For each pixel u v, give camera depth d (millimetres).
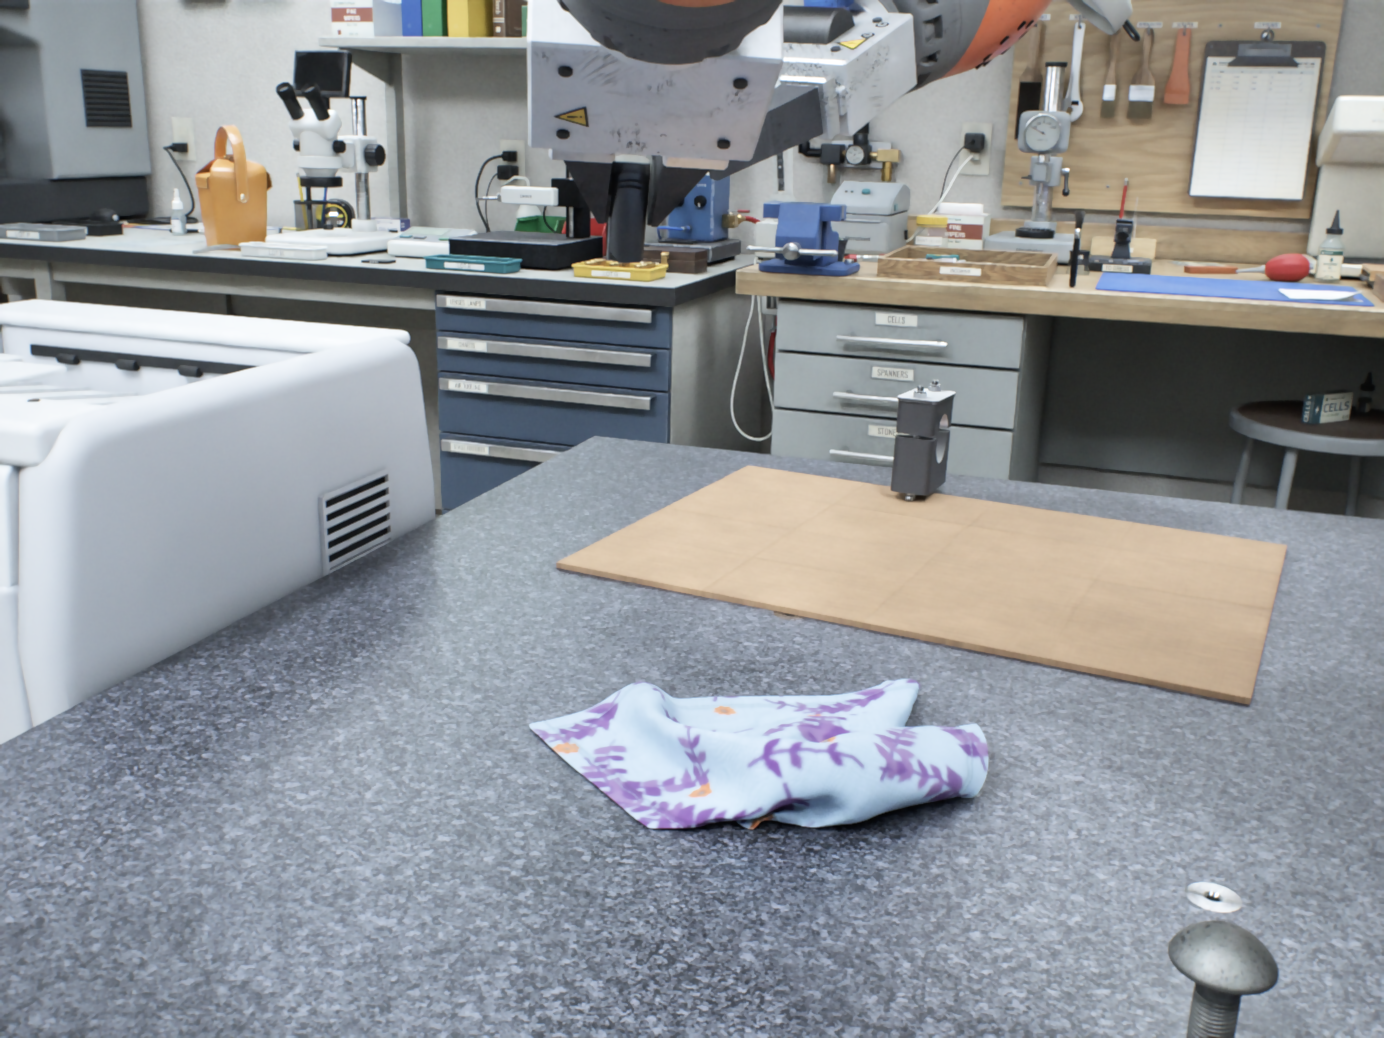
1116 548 905
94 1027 411
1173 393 2920
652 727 590
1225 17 2692
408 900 482
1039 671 704
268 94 3496
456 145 3358
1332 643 754
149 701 639
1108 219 2898
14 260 3036
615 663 699
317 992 430
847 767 528
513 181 3329
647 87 545
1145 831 544
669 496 1016
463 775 575
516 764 586
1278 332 2817
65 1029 410
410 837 525
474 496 2772
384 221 3235
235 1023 415
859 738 549
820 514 966
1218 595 817
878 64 759
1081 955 461
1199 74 2735
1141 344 2915
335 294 2781
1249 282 2413
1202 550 906
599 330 2578
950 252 2601
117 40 3452
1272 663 723
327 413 812
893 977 446
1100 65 2792
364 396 849
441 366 2715
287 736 607
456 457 2761
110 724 614
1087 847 531
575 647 719
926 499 1013
